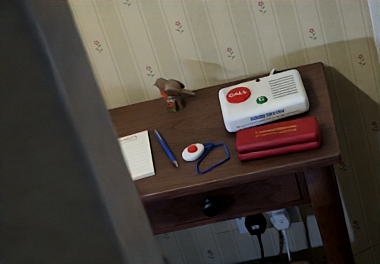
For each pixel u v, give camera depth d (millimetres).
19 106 214
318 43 2329
